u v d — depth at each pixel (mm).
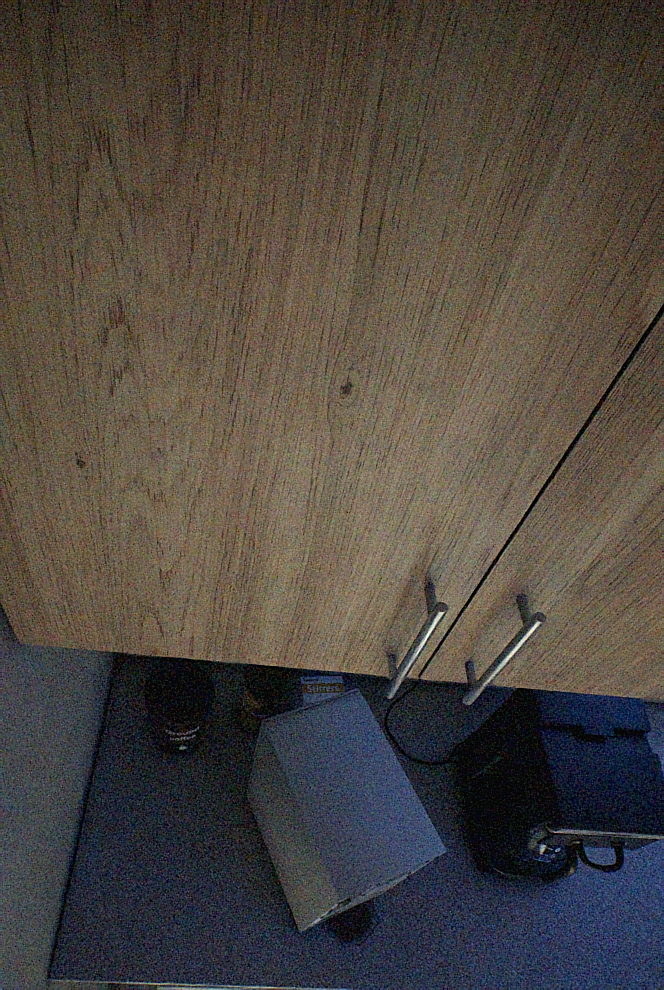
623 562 518
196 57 252
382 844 795
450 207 296
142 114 269
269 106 265
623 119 266
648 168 281
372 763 860
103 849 1059
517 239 308
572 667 669
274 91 261
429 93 260
